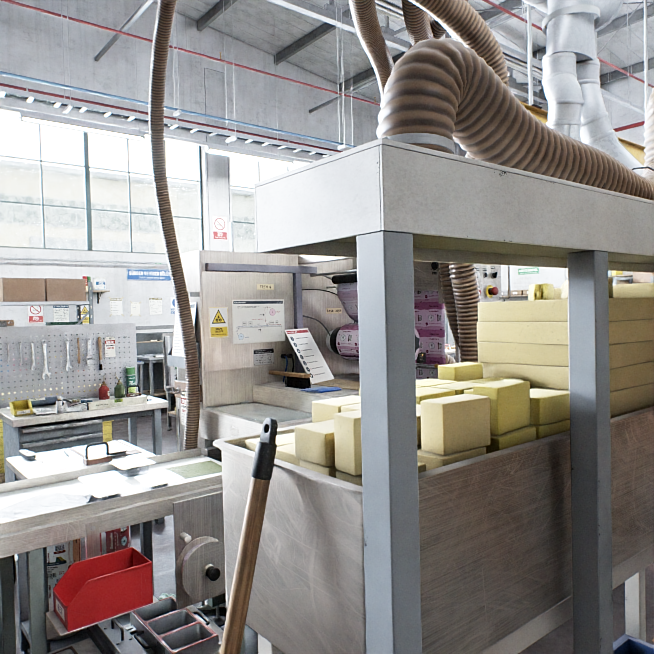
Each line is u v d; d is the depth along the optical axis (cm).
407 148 56.4
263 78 1062.3
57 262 843.6
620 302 101.0
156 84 226.0
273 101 1076.1
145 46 924.1
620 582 98.7
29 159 832.1
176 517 194.7
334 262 312.0
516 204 67.9
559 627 263.9
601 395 80.8
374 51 274.0
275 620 75.3
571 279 82.2
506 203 66.6
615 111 1070.9
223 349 270.4
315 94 1137.3
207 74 992.0
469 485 71.4
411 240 56.8
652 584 302.0
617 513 95.8
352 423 64.8
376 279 55.5
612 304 99.4
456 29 205.3
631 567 101.3
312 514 68.2
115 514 182.7
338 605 65.0
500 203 65.9
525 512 79.0
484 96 77.6
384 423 55.3
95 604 163.6
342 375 310.2
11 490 206.0
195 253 264.7
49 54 835.8
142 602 172.1
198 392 255.2
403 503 56.2
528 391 84.6
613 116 1074.1
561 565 84.9
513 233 67.5
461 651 70.5
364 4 229.5
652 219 90.9
